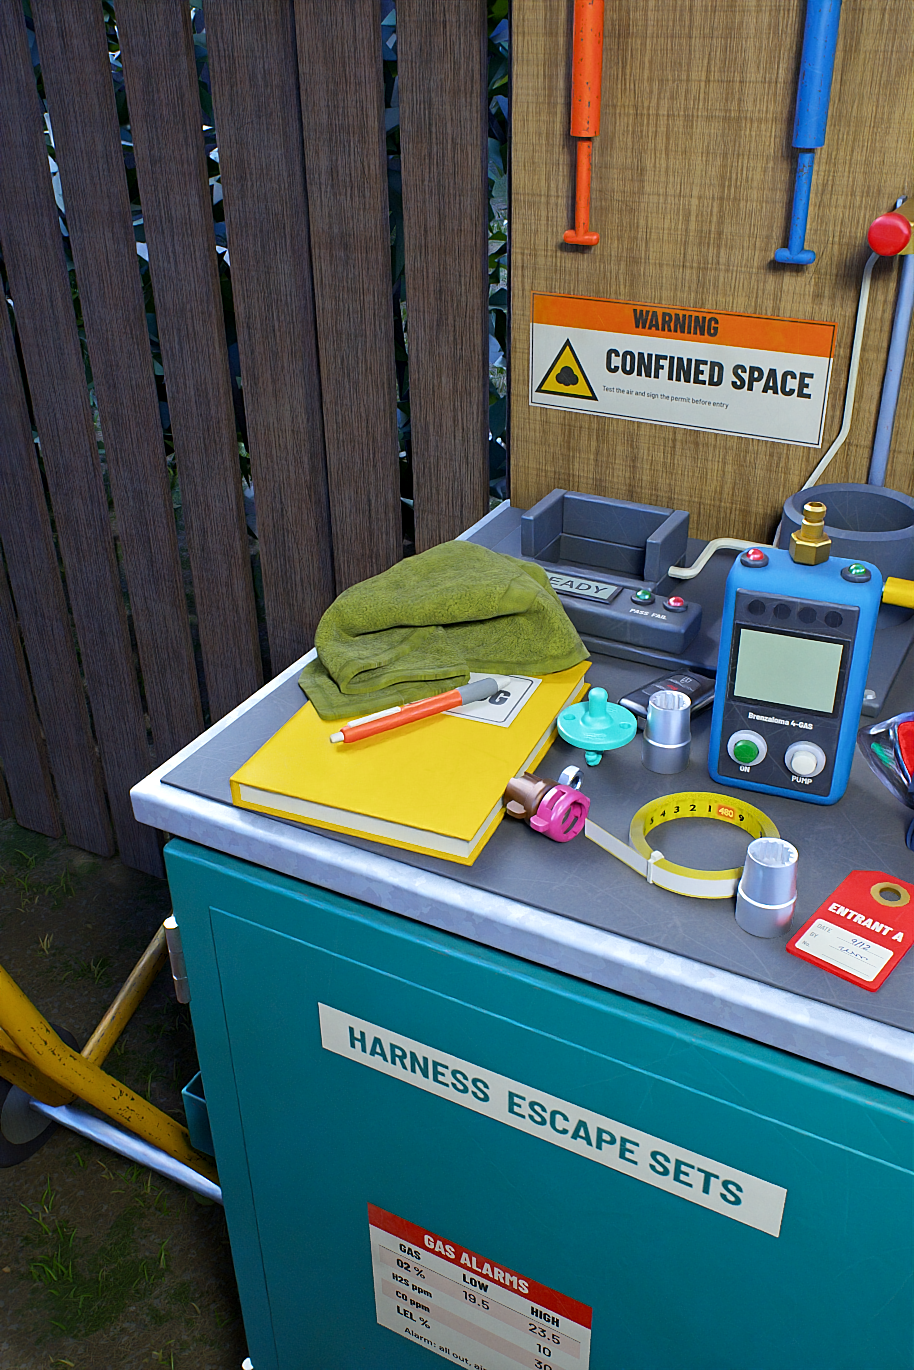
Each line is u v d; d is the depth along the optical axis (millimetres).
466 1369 919
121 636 1772
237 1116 914
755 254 968
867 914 675
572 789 731
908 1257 652
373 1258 909
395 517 1443
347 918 749
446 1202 833
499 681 843
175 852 803
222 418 1500
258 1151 919
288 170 1307
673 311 1019
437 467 1383
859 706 725
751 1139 668
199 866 796
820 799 754
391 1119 819
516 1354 876
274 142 1298
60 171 1445
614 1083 699
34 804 2076
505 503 1194
